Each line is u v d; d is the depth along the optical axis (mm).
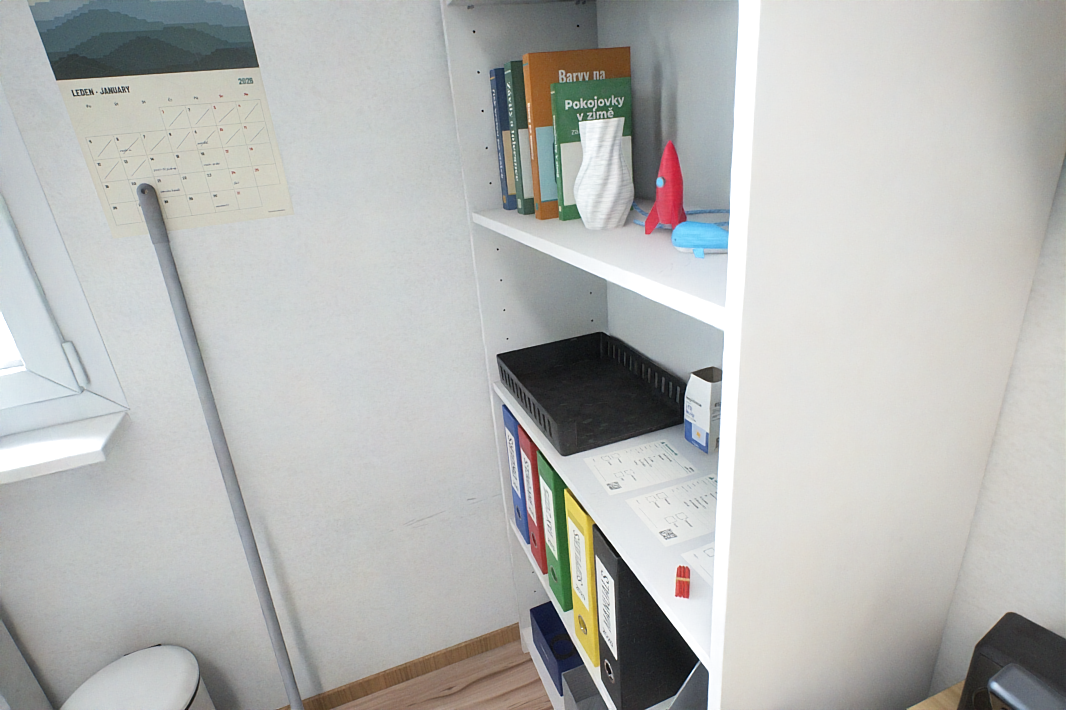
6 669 1049
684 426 963
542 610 1420
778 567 498
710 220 753
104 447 926
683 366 1006
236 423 1120
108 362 1010
